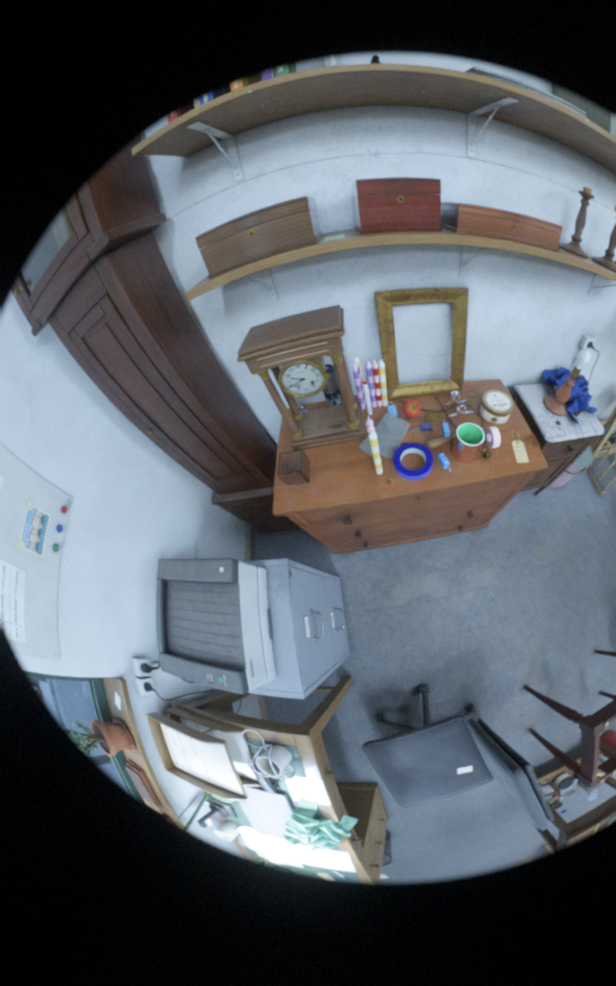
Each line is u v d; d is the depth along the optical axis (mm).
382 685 1019
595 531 1355
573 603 1144
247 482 994
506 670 1004
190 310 511
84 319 202
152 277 295
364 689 1007
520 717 821
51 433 244
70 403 313
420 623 1197
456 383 896
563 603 1157
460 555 1378
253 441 906
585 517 1415
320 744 452
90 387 394
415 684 1015
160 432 612
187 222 276
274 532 1493
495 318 755
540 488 1440
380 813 419
